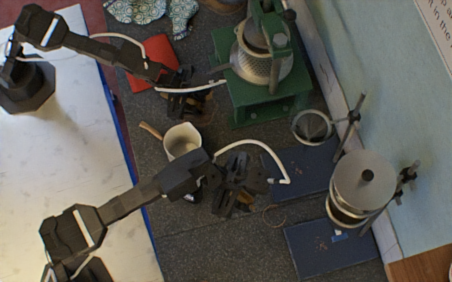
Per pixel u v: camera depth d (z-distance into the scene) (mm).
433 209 1141
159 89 1489
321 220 1539
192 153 1237
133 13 1768
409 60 1087
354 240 1520
